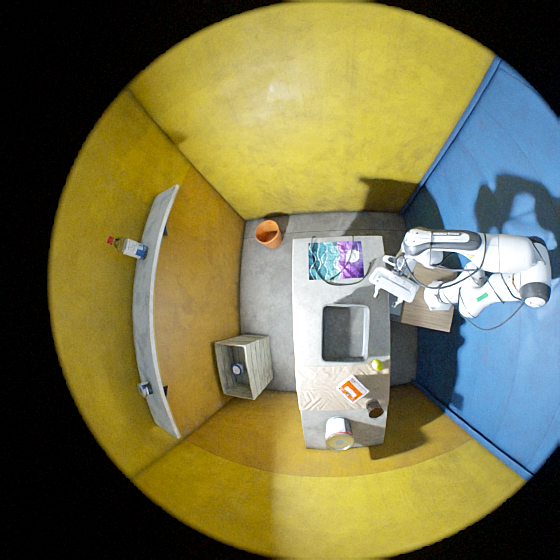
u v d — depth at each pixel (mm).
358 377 778
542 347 250
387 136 791
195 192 912
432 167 972
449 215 977
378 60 264
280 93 467
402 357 1586
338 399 759
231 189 1227
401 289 603
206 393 899
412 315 850
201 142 632
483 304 446
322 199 1587
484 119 321
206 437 584
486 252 292
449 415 763
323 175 1227
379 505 231
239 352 1356
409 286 541
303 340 816
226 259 1476
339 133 798
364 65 308
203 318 1081
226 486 263
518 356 382
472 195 684
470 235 314
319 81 418
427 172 1062
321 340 767
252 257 1790
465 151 600
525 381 290
